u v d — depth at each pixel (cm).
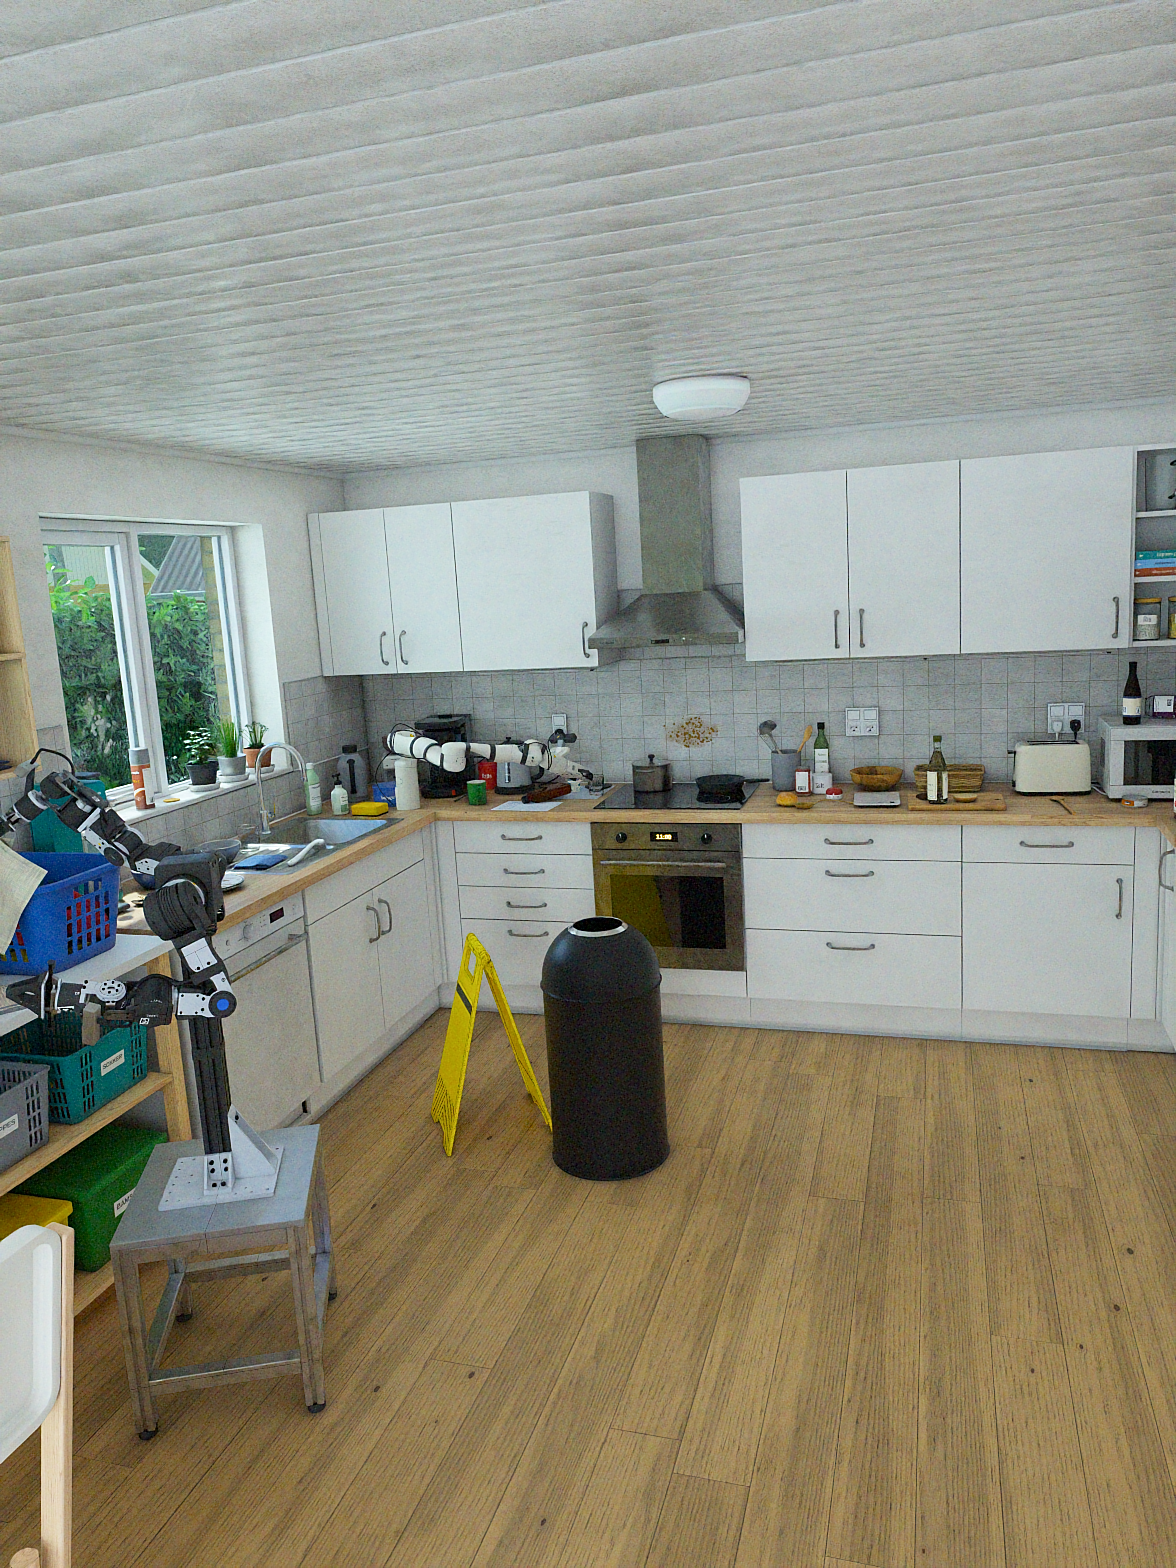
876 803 419.0
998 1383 248.4
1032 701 445.0
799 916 429.2
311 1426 247.7
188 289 196.7
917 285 224.6
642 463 448.5
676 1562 208.2
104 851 268.4
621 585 486.1
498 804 469.0
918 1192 325.4
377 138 136.2
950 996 417.9
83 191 147.8
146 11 103.9
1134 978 397.7
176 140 133.9
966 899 409.8
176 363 256.6
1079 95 135.7
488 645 471.1
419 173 148.4
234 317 218.1
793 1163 345.3
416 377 290.5
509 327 240.2
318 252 180.0
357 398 316.6
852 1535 211.9
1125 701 405.4
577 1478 229.1
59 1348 108.7
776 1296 282.7
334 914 392.6
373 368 275.5
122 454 376.0
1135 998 398.8
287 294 203.8
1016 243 198.5
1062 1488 219.6
